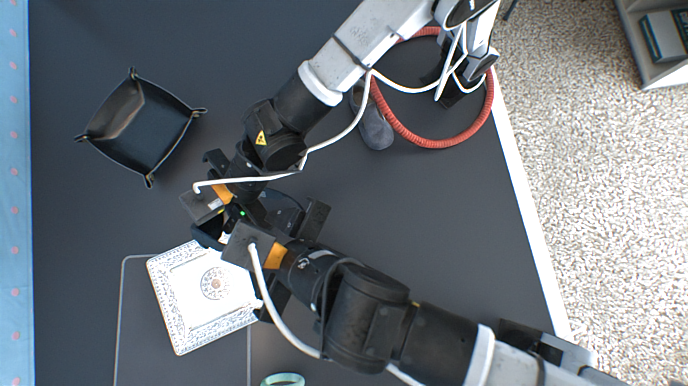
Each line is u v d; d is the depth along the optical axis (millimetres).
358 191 666
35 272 634
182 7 740
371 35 334
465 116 696
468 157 680
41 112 693
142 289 627
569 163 1494
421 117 695
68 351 609
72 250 642
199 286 620
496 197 665
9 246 600
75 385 599
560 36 1610
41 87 703
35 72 710
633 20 1569
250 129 408
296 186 667
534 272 639
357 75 369
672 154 1504
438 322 256
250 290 619
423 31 713
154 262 620
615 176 1484
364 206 660
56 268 636
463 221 656
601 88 1561
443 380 242
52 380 600
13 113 656
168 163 675
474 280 635
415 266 640
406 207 660
